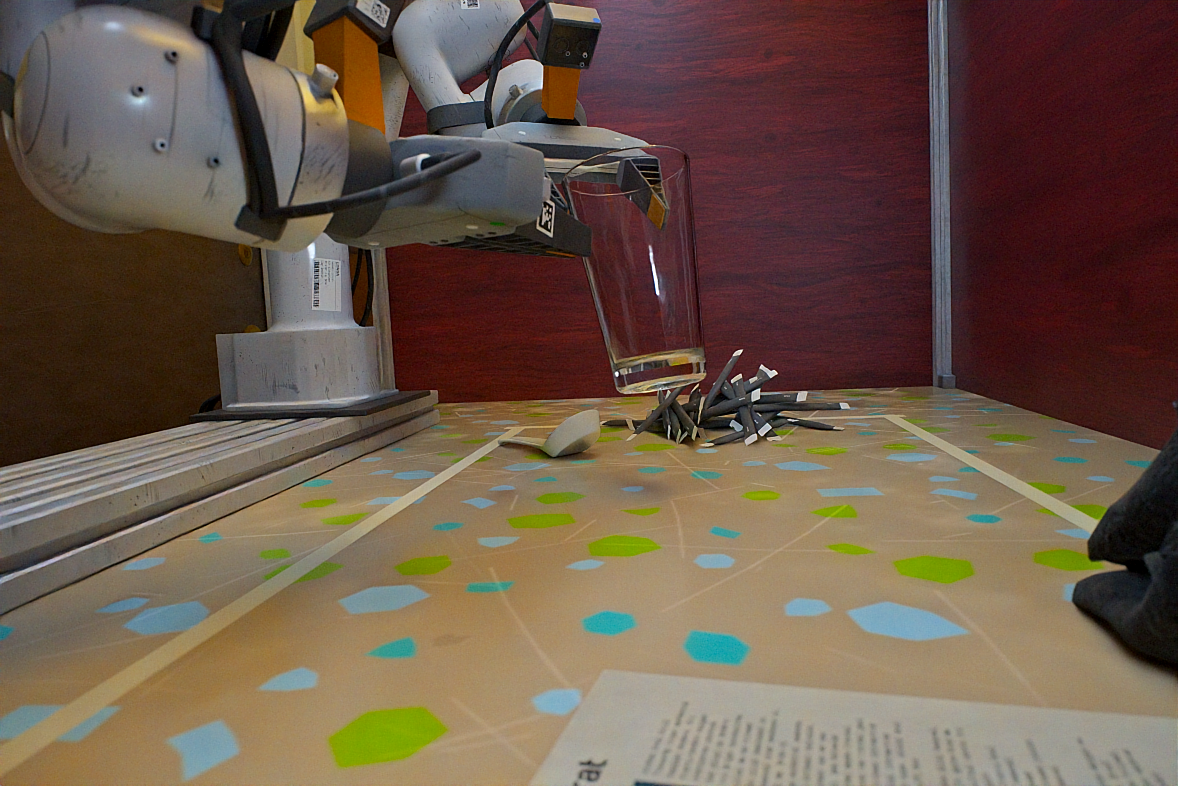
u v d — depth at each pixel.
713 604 0.329
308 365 0.759
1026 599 0.316
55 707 0.263
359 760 0.223
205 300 1.292
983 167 0.930
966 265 1.003
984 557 0.370
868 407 0.915
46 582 0.380
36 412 0.945
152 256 1.165
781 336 1.123
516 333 1.174
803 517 0.456
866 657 0.272
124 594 0.378
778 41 1.084
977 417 0.798
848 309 1.108
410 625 0.322
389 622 0.327
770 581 0.353
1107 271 0.657
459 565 0.399
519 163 0.353
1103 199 0.659
